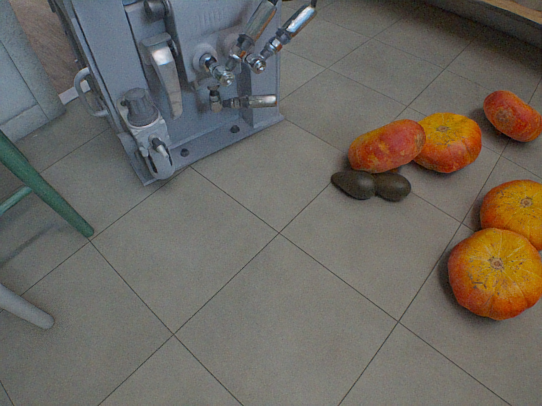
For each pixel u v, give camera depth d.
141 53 0.594
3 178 0.861
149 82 0.723
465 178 0.825
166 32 0.574
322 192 0.807
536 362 0.563
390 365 0.578
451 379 0.558
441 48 1.201
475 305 0.577
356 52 1.174
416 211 0.770
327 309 0.643
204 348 0.605
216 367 0.586
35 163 0.889
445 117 0.798
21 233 0.756
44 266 0.706
